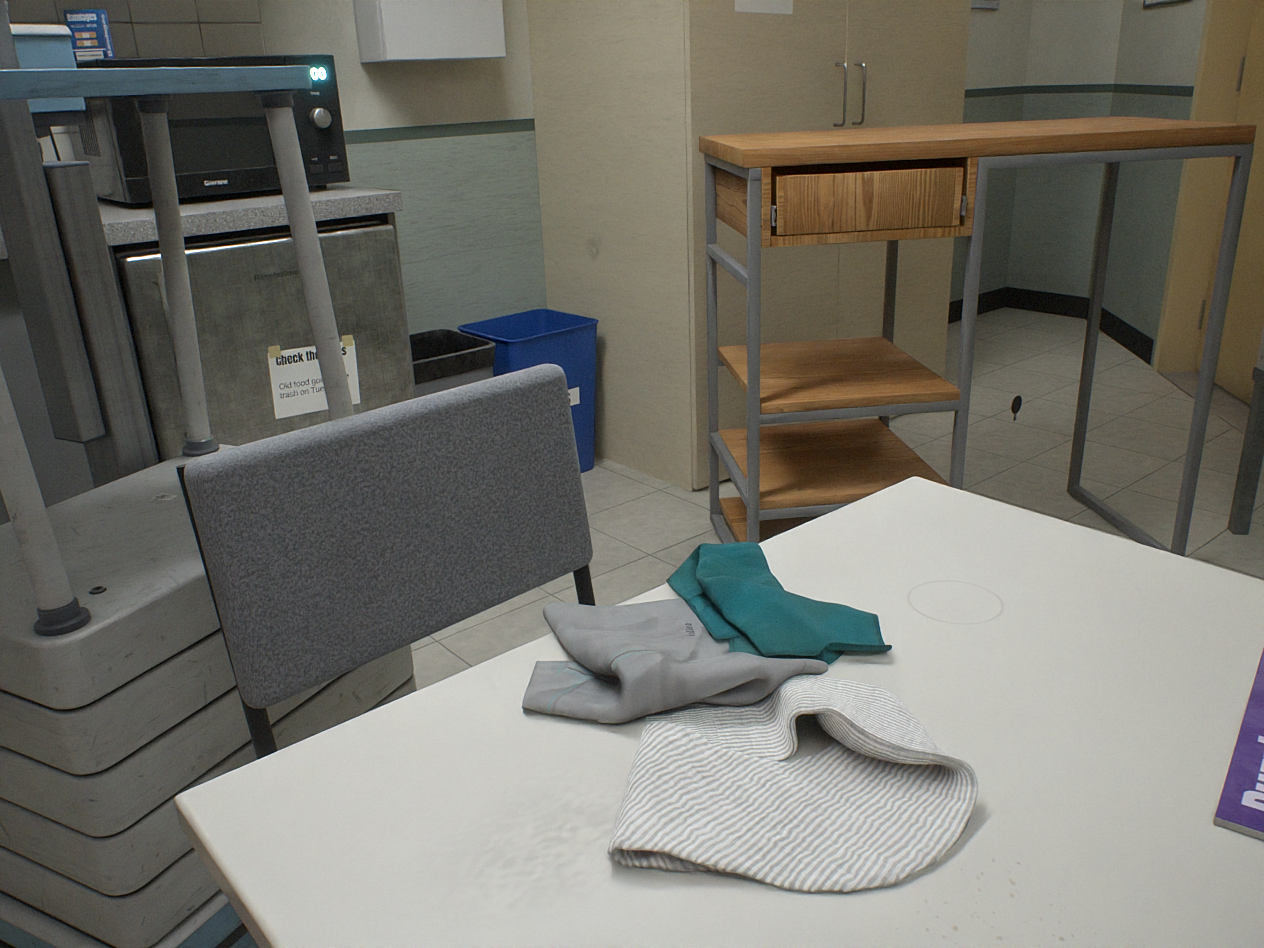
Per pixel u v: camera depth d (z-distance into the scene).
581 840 0.553
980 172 2.027
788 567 0.847
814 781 0.582
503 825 0.566
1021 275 4.948
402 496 1.073
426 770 0.614
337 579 1.032
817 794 0.571
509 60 2.979
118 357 1.462
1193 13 3.624
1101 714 0.642
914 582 0.815
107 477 1.516
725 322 2.854
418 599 1.099
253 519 0.966
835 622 0.743
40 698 1.050
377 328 2.245
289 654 1.004
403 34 2.601
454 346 2.962
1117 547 0.859
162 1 2.361
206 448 1.535
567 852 0.545
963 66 3.255
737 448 2.549
